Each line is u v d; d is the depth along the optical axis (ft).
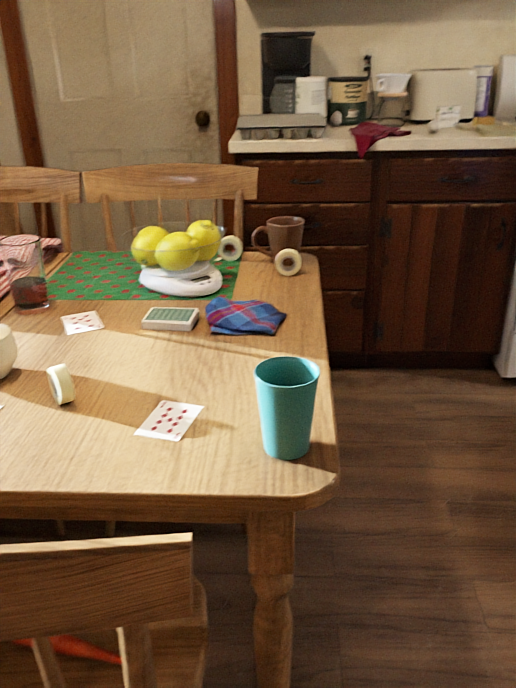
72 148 9.066
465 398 7.643
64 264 4.806
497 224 7.156
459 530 5.614
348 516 5.812
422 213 7.150
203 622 3.025
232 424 2.755
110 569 1.400
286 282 4.343
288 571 2.721
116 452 2.588
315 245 7.418
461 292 7.543
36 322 3.820
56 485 2.403
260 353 3.371
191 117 8.781
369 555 5.369
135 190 5.640
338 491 6.135
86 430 2.740
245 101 8.569
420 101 7.640
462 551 5.385
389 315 7.730
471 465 6.454
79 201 5.617
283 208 7.216
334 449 2.570
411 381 8.050
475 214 7.119
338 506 5.939
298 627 4.730
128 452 2.586
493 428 7.049
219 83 8.495
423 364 8.345
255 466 2.480
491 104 8.469
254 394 2.983
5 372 3.161
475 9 7.985
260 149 6.857
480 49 8.183
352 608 4.876
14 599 1.418
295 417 2.398
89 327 3.728
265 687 3.105
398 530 5.632
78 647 2.834
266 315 3.776
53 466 2.512
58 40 8.478
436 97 7.607
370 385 7.983
